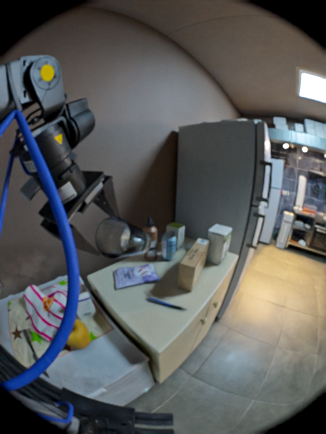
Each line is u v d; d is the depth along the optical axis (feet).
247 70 2.935
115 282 1.650
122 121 2.261
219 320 3.839
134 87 2.116
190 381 1.941
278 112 5.495
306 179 7.102
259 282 5.362
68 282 0.194
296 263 6.213
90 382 0.554
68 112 0.432
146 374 1.148
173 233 2.369
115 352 0.956
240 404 0.909
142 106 2.445
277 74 2.327
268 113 6.183
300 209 7.455
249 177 2.512
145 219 3.412
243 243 2.943
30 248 1.560
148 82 2.283
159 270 1.943
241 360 2.288
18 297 1.147
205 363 2.434
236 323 3.609
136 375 0.939
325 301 2.948
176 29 1.436
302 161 6.950
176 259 2.212
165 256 2.129
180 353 1.572
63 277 1.874
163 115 2.941
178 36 1.788
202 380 1.931
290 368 1.309
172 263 2.110
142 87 2.243
